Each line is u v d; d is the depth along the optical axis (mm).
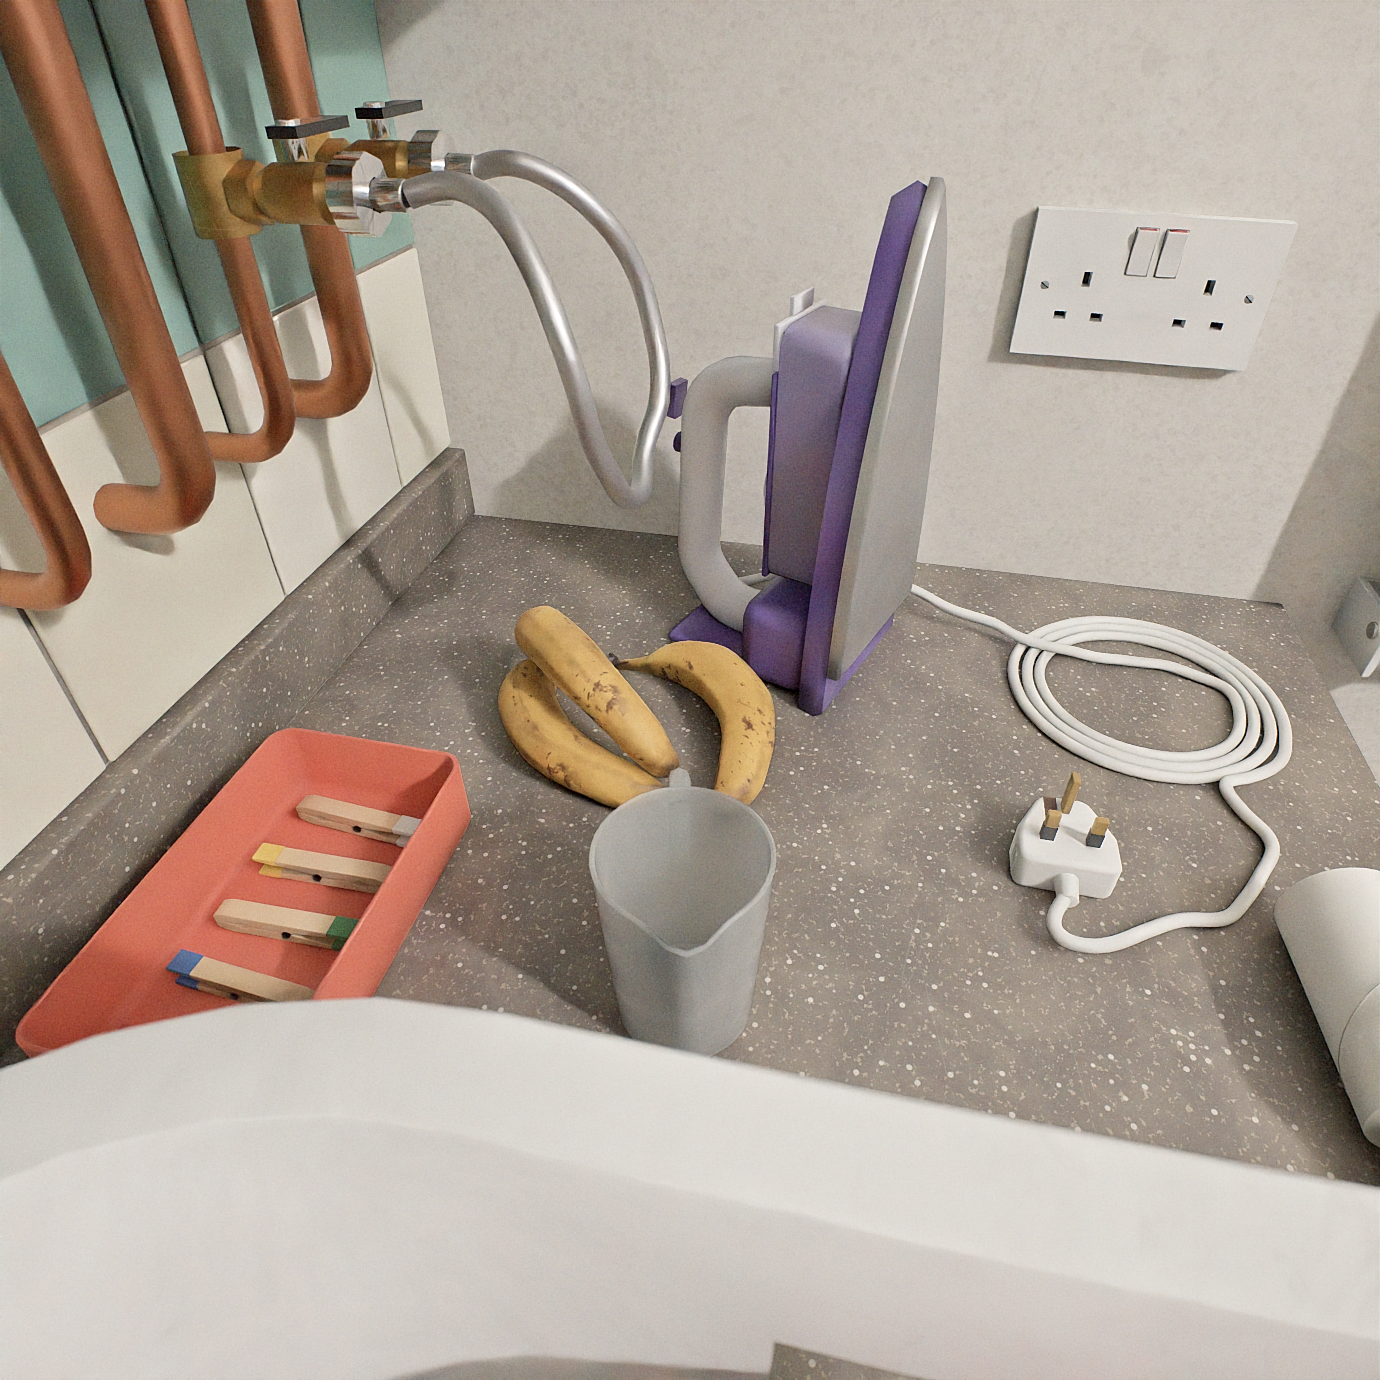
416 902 417
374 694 560
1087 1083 358
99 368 382
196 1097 114
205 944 410
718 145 544
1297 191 490
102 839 406
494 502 746
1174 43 463
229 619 488
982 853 455
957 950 409
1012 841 448
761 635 539
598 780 469
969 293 564
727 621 597
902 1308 107
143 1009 383
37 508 305
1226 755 502
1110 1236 100
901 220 407
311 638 546
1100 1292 97
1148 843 459
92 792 409
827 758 512
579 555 696
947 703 550
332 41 500
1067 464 618
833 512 469
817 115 522
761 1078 116
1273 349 543
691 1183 106
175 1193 114
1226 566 636
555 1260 120
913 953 408
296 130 341
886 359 422
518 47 534
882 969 402
